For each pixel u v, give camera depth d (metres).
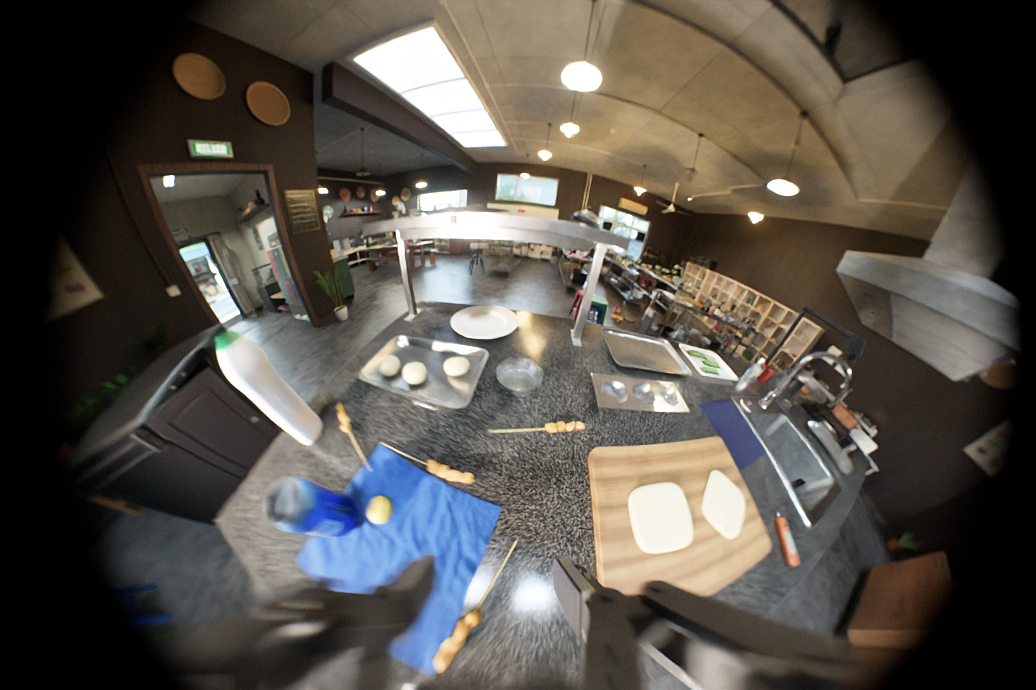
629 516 0.201
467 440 0.308
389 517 0.166
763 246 2.253
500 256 6.475
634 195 4.805
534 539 0.187
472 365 0.468
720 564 0.103
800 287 1.509
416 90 1.004
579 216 0.379
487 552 0.164
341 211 3.553
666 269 6.271
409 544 0.147
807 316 1.415
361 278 3.759
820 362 1.144
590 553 0.170
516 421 0.358
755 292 2.540
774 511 0.142
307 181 0.908
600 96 1.199
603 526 0.192
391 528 0.156
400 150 2.827
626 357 0.589
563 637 0.075
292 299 1.611
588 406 0.409
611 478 0.257
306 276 1.432
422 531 0.167
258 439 0.344
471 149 3.490
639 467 0.272
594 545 0.180
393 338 0.511
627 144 2.288
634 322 3.063
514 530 0.196
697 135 1.209
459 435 0.313
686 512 0.184
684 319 4.100
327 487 0.160
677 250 5.562
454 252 6.328
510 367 0.467
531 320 0.707
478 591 0.118
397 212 5.614
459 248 6.228
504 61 0.757
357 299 2.668
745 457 0.271
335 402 0.289
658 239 5.616
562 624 0.089
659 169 2.816
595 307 2.142
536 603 0.112
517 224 0.319
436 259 5.648
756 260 2.537
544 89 1.239
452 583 0.120
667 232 5.362
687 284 5.166
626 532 0.181
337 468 0.191
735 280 3.312
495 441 0.316
